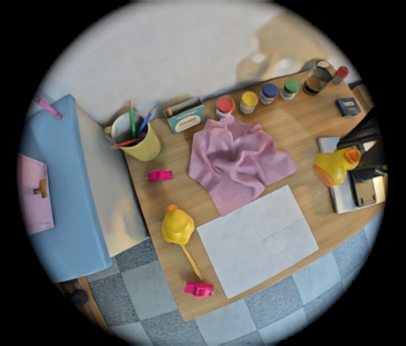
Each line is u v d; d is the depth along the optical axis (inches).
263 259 13.38
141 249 34.81
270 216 14.18
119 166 14.84
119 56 9.17
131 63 9.99
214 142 14.41
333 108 16.69
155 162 15.38
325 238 13.68
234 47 11.86
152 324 31.09
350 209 13.74
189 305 12.61
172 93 14.31
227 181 14.86
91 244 7.50
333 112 16.57
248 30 10.68
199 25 9.21
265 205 14.39
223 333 30.61
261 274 13.10
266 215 14.20
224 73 14.33
